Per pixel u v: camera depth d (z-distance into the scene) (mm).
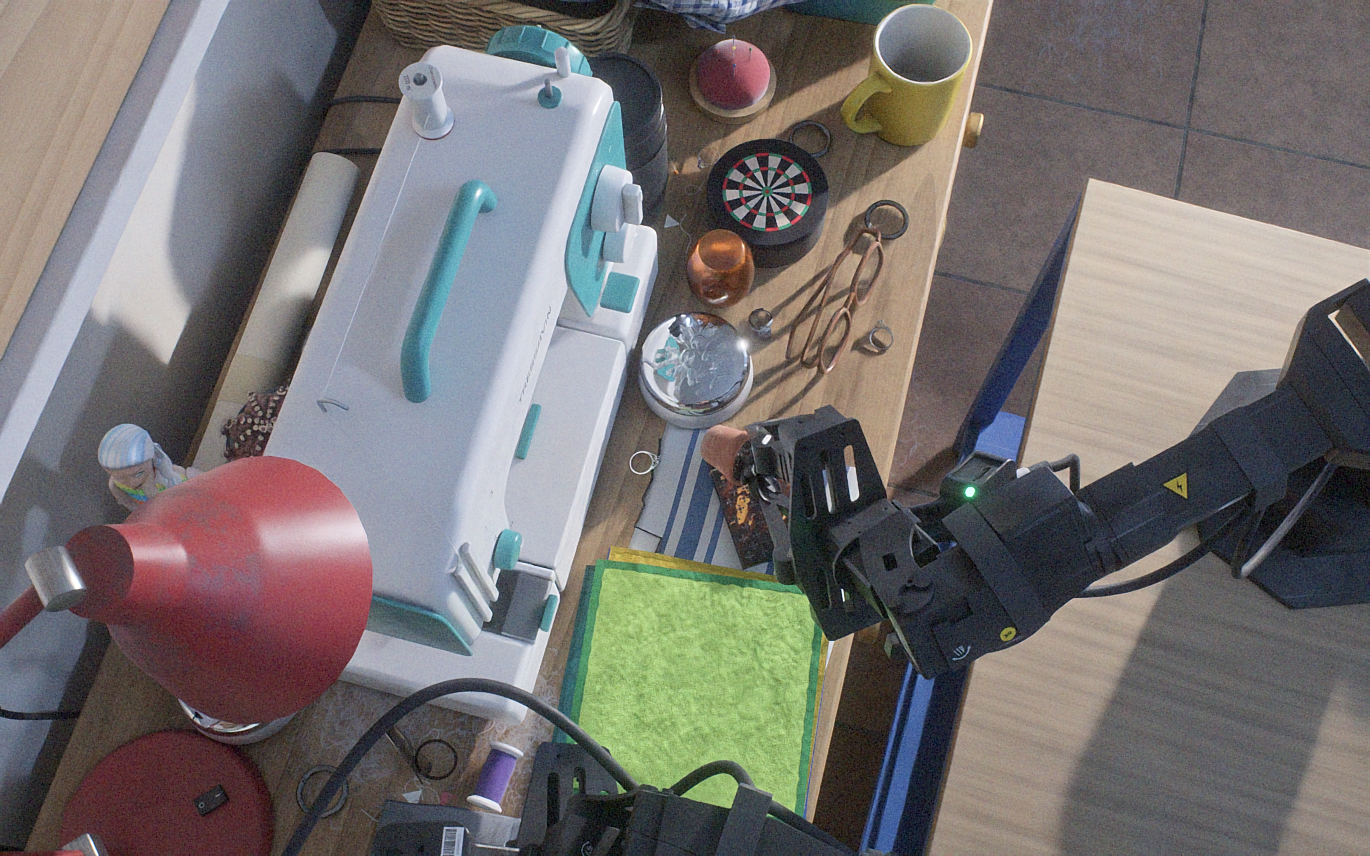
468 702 949
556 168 855
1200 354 1187
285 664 655
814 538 830
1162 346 1190
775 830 635
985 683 1088
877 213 1168
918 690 1621
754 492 906
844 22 1237
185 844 966
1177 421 1166
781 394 1110
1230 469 738
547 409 1022
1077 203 1271
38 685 1018
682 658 1026
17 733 1005
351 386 804
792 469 804
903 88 1110
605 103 890
